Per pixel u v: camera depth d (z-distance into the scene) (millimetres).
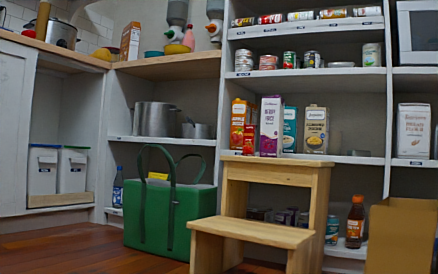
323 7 1634
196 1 2015
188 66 1669
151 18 2182
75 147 1669
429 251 715
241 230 971
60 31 1613
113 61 2113
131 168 1956
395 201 1038
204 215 1300
